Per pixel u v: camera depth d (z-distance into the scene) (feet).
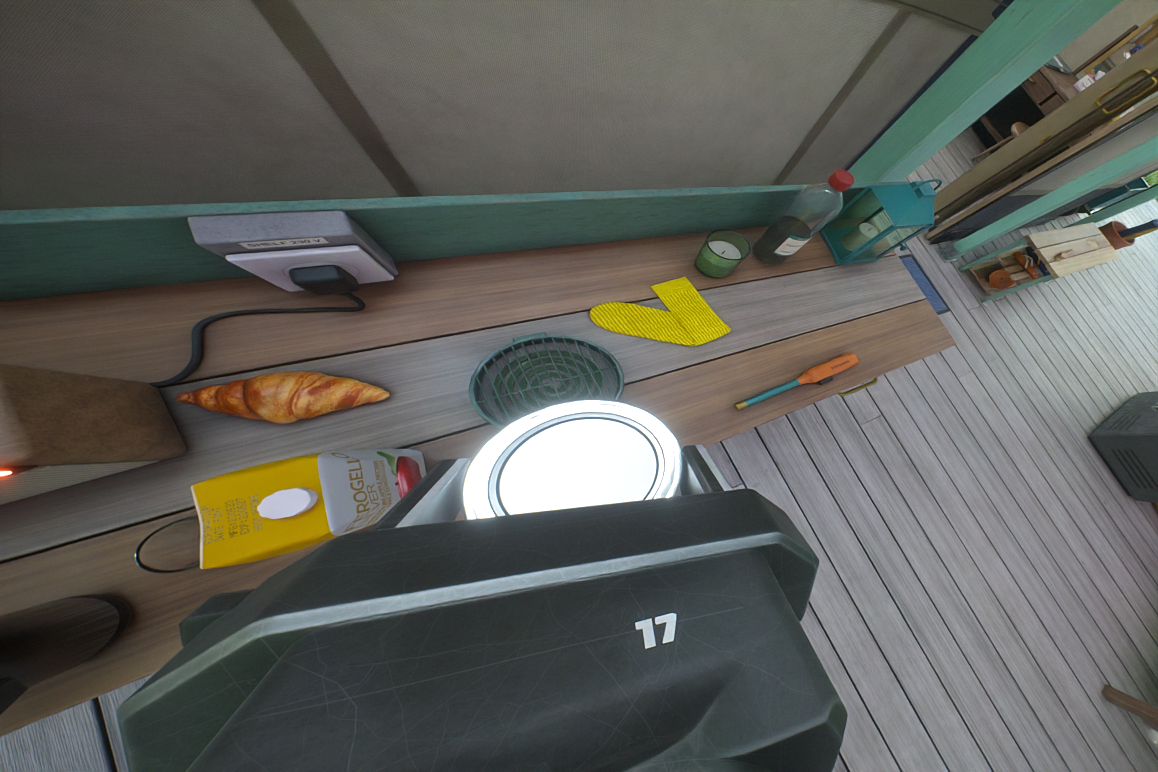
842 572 4.567
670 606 0.245
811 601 4.298
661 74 1.931
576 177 2.449
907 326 2.663
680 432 1.760
